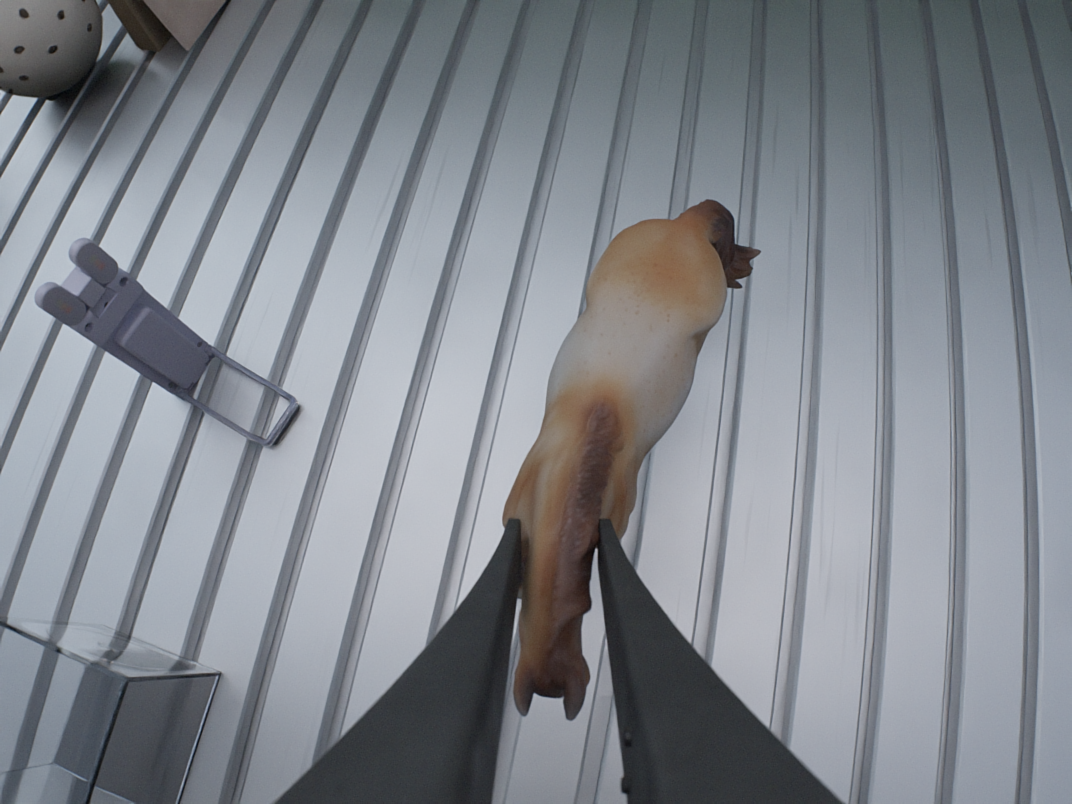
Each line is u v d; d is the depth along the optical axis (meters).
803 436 0.342
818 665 0.291
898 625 0.295
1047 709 0.275
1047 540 0.302
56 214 0.415
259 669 0.310
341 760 0.079
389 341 0.363
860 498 0.317
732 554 0.312
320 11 0.463
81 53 0.417
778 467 0.325
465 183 0.397
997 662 0.285
